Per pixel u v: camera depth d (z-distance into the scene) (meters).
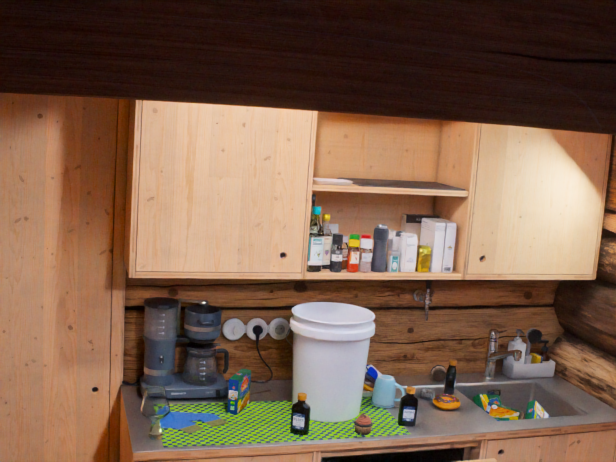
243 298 3.095
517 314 3.454
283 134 2.717
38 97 2.737
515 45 0.447
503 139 2.954
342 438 2.654
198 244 2.699
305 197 2.777
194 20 0.395
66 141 2.789
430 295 3.211
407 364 3.347
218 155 2.667
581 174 3.076
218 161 2.670
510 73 0.449
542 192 3.039
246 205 2.723
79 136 2.799
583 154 3.063
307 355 2.763
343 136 3.083
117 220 2.886
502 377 3.400
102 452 3.017
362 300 3.236
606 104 0.470
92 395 2.969
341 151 3.091
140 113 2.572
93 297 2.909
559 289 3.476
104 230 2.880
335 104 0.423
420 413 2.936
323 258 2.907
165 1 0.389
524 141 2.980
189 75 0.399
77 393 2.952
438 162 3.206
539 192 3.035
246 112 2.669
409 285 3.285
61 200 2.819
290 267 2.805
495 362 3.366
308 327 2.741
